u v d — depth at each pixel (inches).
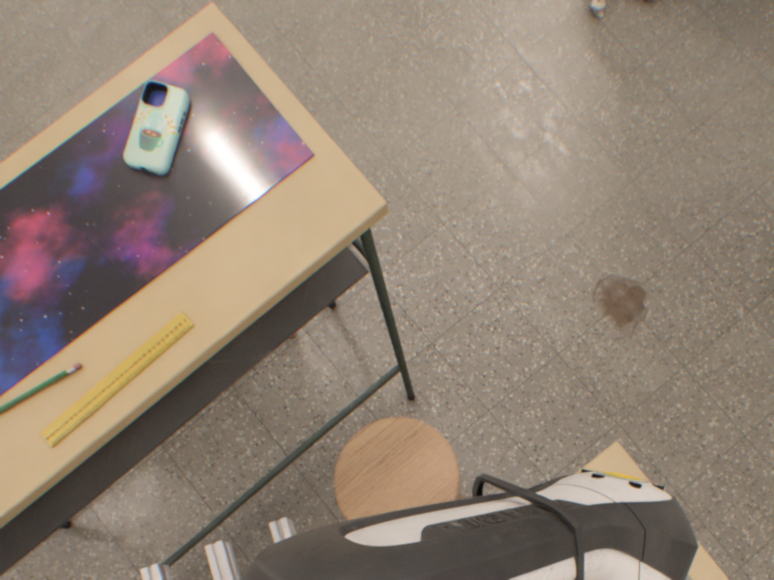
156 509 61.63
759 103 66.42
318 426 62.53
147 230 33.16
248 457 62.19
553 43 67.34
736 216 64.97
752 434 62.27
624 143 65.98
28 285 32.82
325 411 62.70
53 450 31.90
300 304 38.76
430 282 64.26
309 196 33.47
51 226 33.20
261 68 34.33
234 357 38.38
